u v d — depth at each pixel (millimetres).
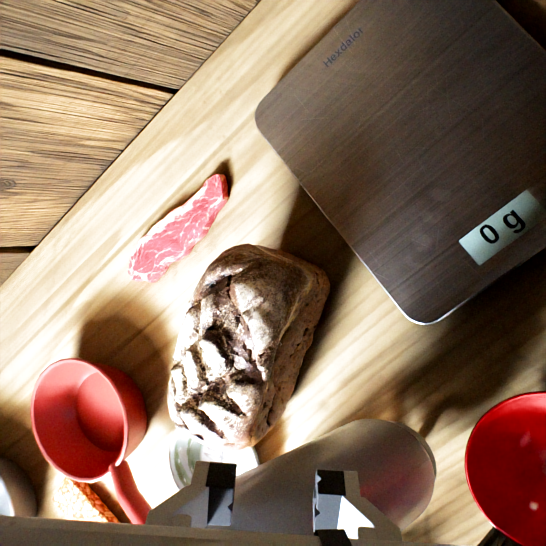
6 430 832
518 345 537
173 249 682
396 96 555
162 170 697
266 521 362
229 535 222
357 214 577
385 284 568
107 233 737
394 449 483
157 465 720
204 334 552
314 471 420
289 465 422
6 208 706
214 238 670
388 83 558
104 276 742
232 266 555
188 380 560
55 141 656
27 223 749
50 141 653
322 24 603
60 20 532
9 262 790
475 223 530
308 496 396
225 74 655
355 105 572
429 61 541
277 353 563
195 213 667
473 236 530
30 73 566
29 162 663
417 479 483
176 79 669
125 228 725
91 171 729
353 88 573
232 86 652
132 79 652
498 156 519
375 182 567
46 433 745
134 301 724
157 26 593
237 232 657
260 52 635
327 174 588
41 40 539
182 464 684
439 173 541
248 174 648
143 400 718
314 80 590
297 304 555
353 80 572
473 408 556
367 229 573
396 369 586
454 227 538
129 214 721
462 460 563
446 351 565
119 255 731
